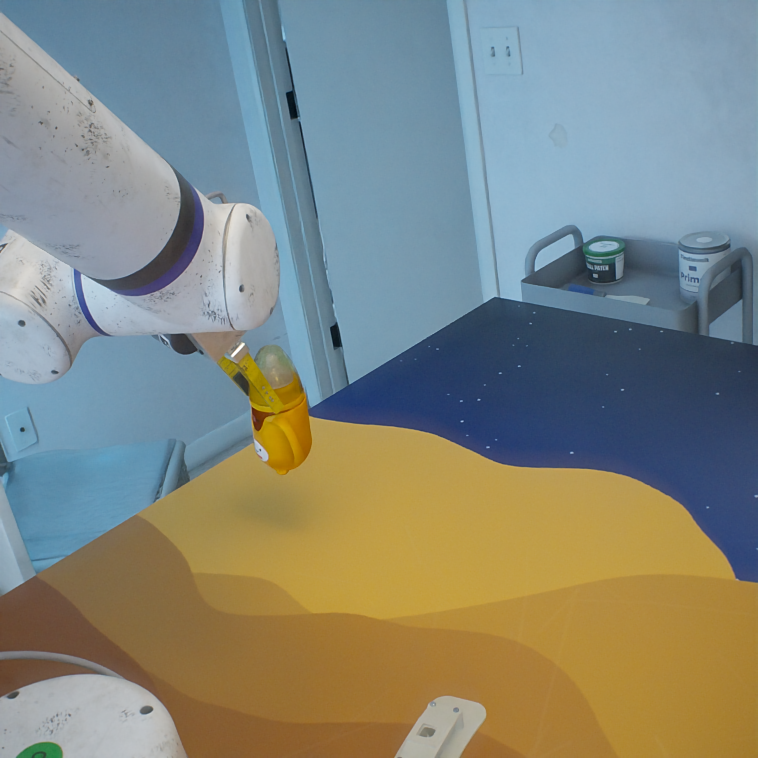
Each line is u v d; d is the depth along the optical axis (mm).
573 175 2380
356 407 1498
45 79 536
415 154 3266
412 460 1335
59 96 548
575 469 1252
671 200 2219
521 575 1081
